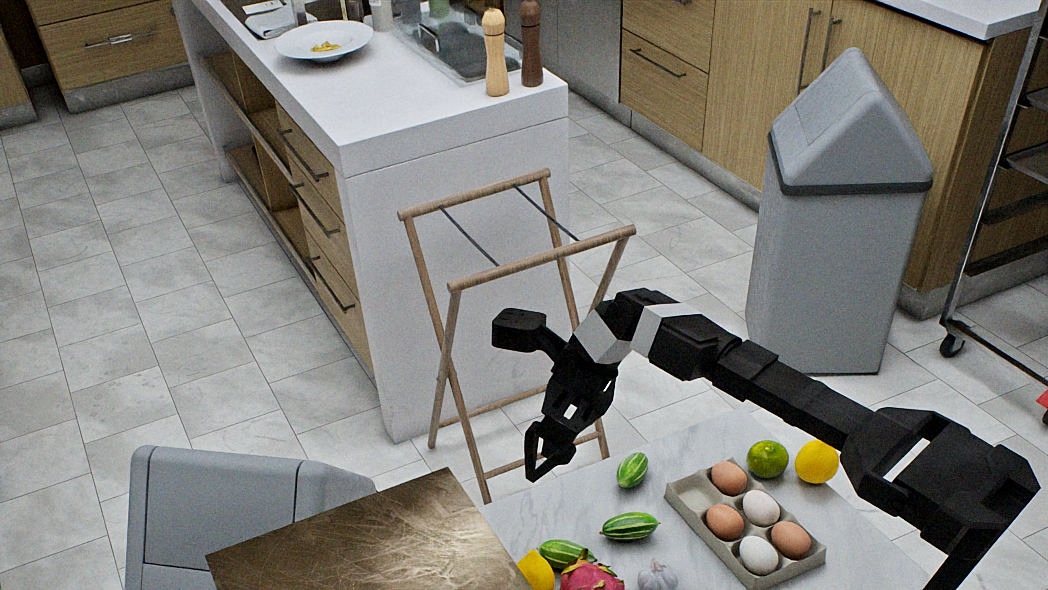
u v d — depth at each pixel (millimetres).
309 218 2896
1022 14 2425
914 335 3029
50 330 3452
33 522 2741
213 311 3455
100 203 4137
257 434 2941
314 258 2956
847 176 2463
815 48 2979
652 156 4037
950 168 2689
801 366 2900
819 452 1320
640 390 2944
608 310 887
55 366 3288
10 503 2807
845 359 2867
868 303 2723
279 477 1532
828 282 2687
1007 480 737
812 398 802
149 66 4821
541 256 2098
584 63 4270
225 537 1561
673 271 3400
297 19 2683
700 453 1431
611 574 1190
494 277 2073
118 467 2883
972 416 2742
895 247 2592
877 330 2785
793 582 1244
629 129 4237
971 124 2598
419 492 1249
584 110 4415
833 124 2405
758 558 1224
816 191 2492
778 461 1351
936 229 2829
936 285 2986
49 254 3852
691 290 3307
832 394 805
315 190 2678
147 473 1584
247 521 1550
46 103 5006
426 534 1195
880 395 2839
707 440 1450
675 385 2948
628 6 3806
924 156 2421
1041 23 2252
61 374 3252
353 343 2974
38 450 2971
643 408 2883
